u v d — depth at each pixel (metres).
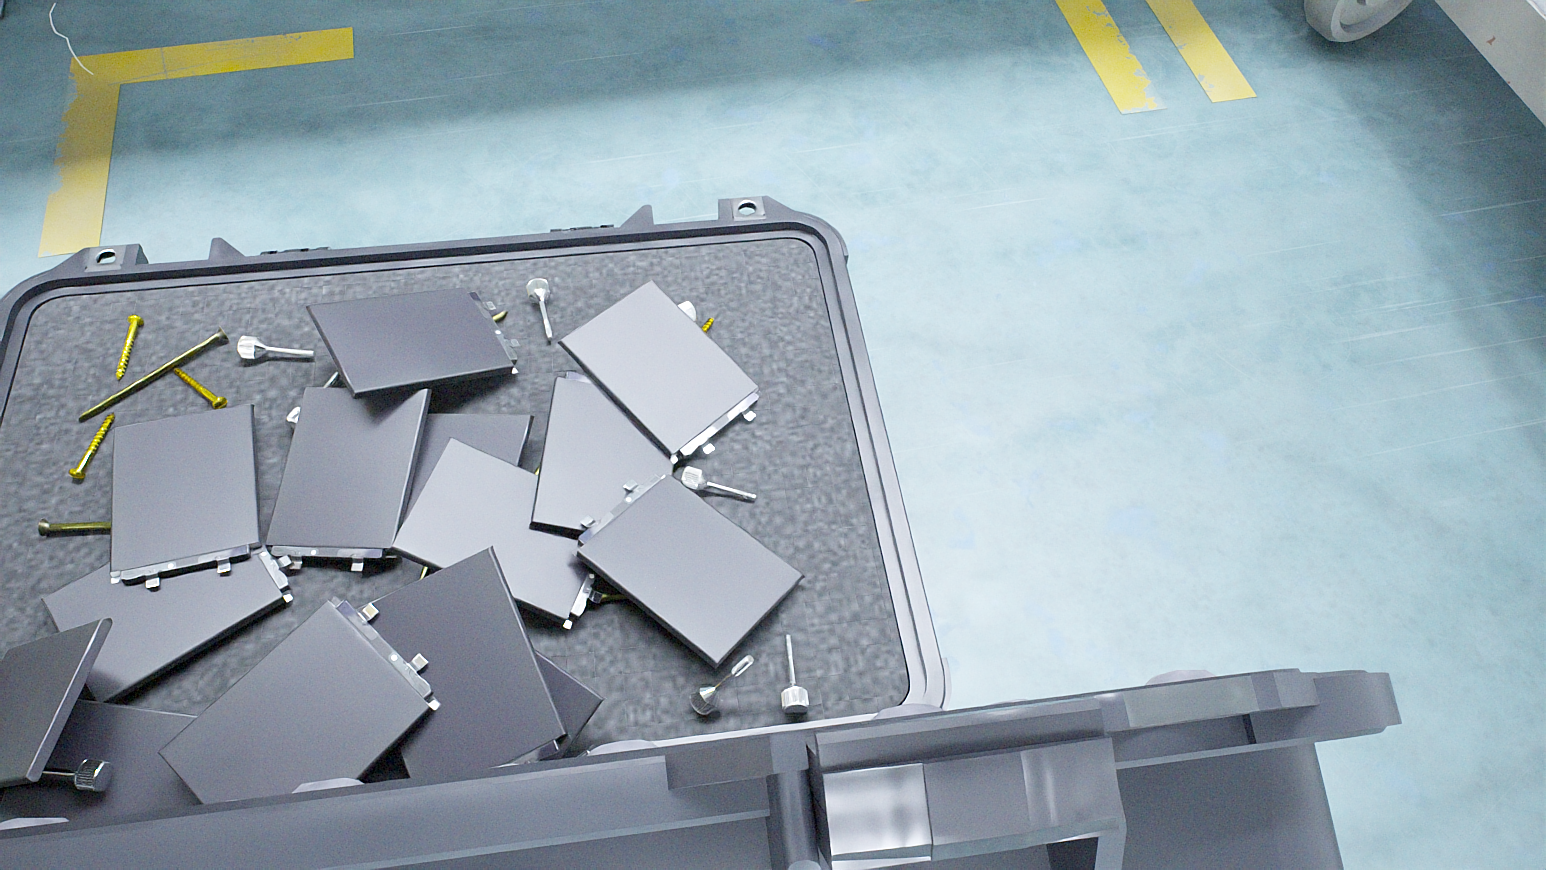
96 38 0.930
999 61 0.953
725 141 0.888
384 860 0.163
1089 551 0.696
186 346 0.610
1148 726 0.176
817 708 0.510
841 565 0.550
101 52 0.921
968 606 0.673
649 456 0.571
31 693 0.461
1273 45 0.977
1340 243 0.849
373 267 0.644
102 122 0.875
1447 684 0.656
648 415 0.577
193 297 0.629
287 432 0.582
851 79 0.934
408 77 0.917
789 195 0.857
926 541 0.696
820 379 0.612
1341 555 0.701
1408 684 0.655
